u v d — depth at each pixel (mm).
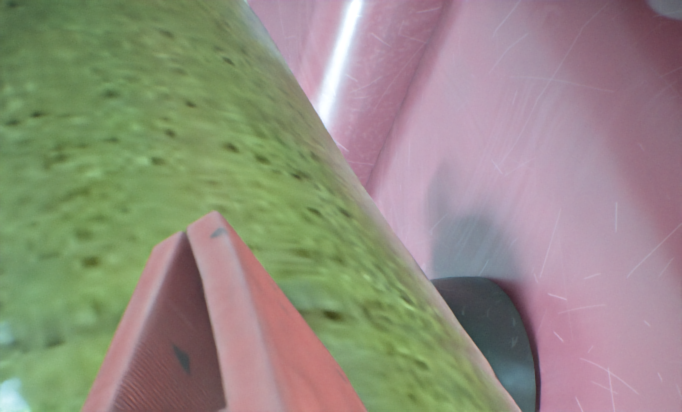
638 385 175
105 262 80
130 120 92
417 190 236
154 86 97
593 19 190
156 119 93
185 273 62
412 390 82
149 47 101
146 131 92
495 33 207
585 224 185
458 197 221
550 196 194
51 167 87
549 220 195
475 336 196
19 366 74
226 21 115
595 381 185
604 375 182
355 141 260
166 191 87
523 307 203
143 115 93
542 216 196
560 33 194
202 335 60
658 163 174
